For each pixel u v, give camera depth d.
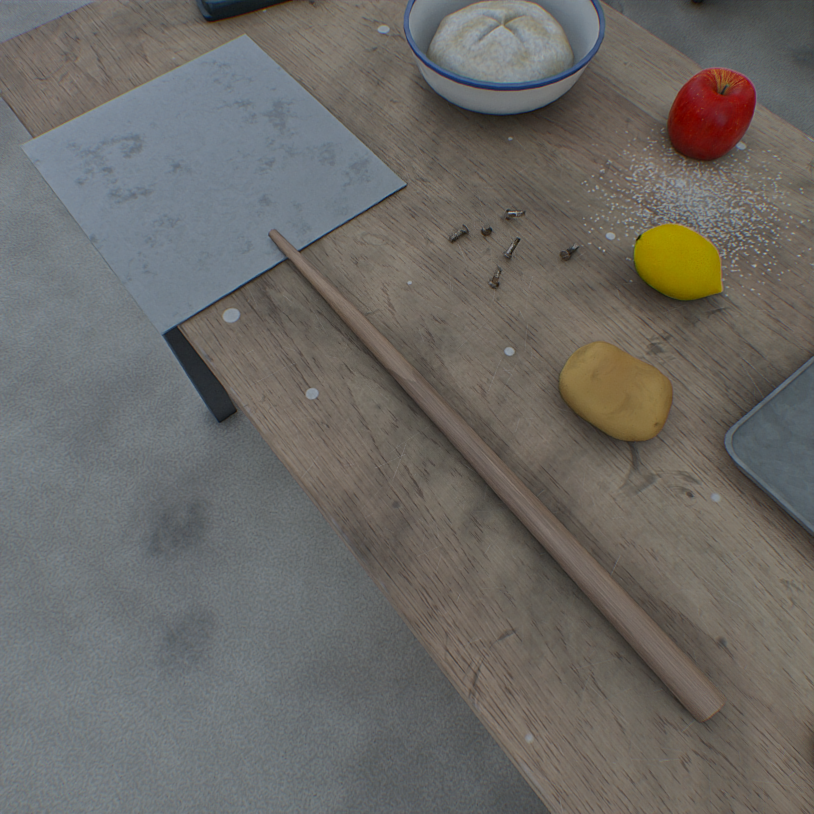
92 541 1.427
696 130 0.646
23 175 1.906
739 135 0.649
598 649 0.476
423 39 0.726
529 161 0.686
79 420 1.556
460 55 0.680
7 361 1.632
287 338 0.598
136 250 0.641
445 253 0.636
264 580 1.382
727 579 0.495
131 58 0.772
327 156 0.690
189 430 1.538
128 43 0.784
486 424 0.556
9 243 1.797
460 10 0.714
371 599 1.360
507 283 0.619
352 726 1.257
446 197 0.667
